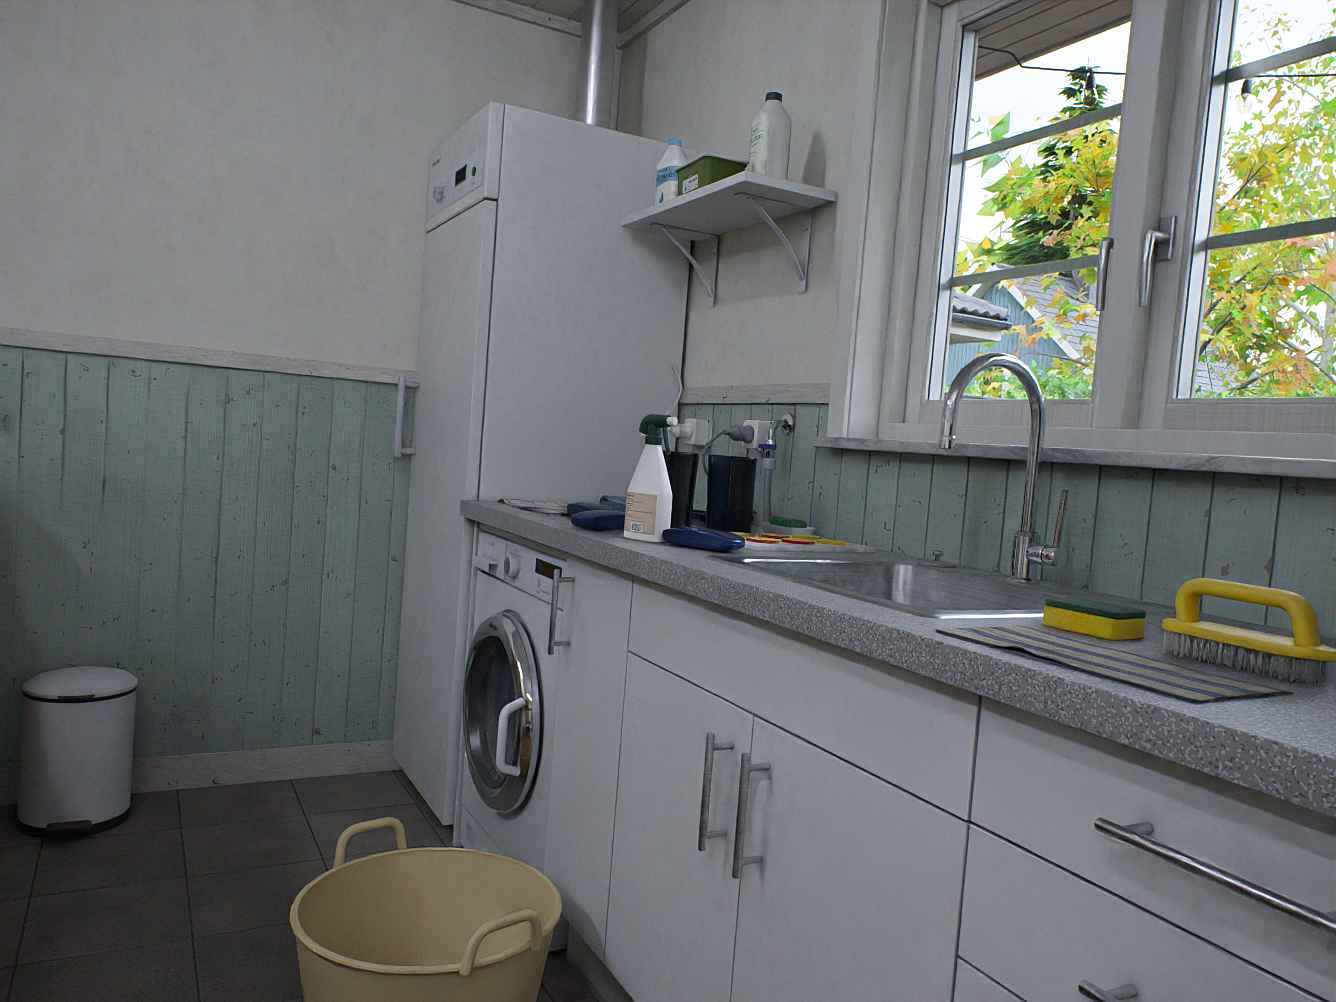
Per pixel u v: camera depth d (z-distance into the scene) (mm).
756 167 2216
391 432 3038
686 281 2788
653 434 1829
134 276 2685
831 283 2238
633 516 1834
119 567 2726
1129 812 867
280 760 2959
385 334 3006
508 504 2419
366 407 2997
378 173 2957
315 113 2862
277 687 2946
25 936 2012
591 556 1797
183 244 2733
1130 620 1124
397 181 2985
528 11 3109
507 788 2140
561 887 1955
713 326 2691
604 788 1801
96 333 2655
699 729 1514
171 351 2731
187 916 2134
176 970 1928
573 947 2051
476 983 1539
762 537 1922
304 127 2852
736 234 2606
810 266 2311
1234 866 784
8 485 2591
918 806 1094
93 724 2478
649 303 2739
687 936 1520
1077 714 869
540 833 2085
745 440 2394
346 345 2956
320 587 2983
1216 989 794
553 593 1943
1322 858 728
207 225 2756
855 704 1194
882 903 1138
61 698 2418
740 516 2089
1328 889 724
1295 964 742
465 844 2534
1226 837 791
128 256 2674
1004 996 979
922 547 1943
